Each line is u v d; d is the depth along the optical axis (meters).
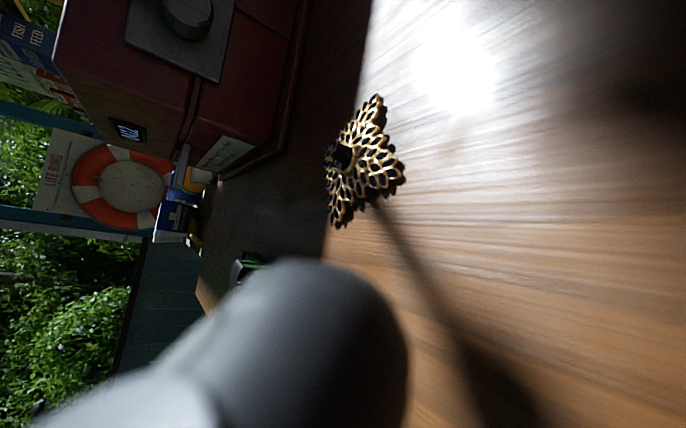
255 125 0.251
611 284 0.064
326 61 0.215
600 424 0.061
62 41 0.183
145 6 0.199
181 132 0.271
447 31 0.118
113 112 0.248
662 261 0.058
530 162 0.082
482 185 0.093
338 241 0.156
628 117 0.067
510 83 0.091
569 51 0.079
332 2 0.226
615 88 0.070
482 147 0.095
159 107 0.218
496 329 0.081
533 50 0.087
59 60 0.182
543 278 0.074
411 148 0.123
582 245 0.069
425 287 0.104
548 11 0.086
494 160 0.091
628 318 0.061
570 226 0.071
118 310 7.032
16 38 0.569
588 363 0.064
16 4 0.557
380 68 0.153
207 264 0.453
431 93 0.119
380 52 0.156
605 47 0.073
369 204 0.140
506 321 0.079
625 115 0.067
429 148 0.114
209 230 0.495
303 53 0.261
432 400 0.093
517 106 0.088
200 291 0.460
